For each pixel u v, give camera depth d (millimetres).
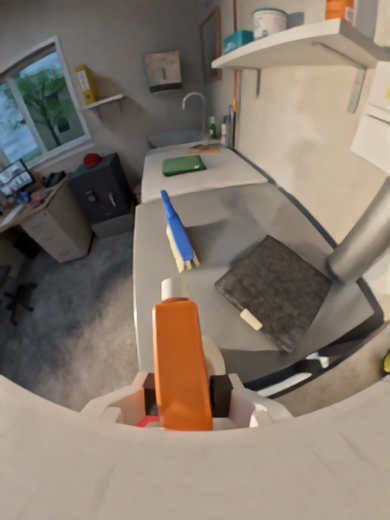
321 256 373
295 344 237
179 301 82
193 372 56
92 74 732
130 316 1168
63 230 1201
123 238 1686
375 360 169
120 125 1187
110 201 1410
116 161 1338
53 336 1058
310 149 404
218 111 956
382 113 94
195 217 494
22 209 1040
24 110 733
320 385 173
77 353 985
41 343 1012
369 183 257
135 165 1567
